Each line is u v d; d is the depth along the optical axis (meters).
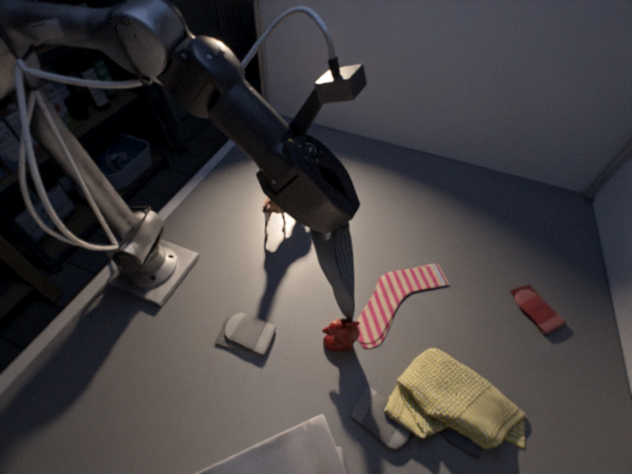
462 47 0.857
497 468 0.555
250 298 0.740
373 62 0.966
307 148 0.408
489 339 0.699
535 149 0.967
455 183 1.012
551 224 0.917
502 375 0.652
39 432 0.565
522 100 0.891
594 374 0.660
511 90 0.884
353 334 0.614
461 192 0.987
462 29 0.830
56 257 1.635
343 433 0.580
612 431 0.596
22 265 1.359
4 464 0.535
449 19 0.825
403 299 0.752
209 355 0.657
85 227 1.750
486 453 0.568
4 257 1.284
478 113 0.956
